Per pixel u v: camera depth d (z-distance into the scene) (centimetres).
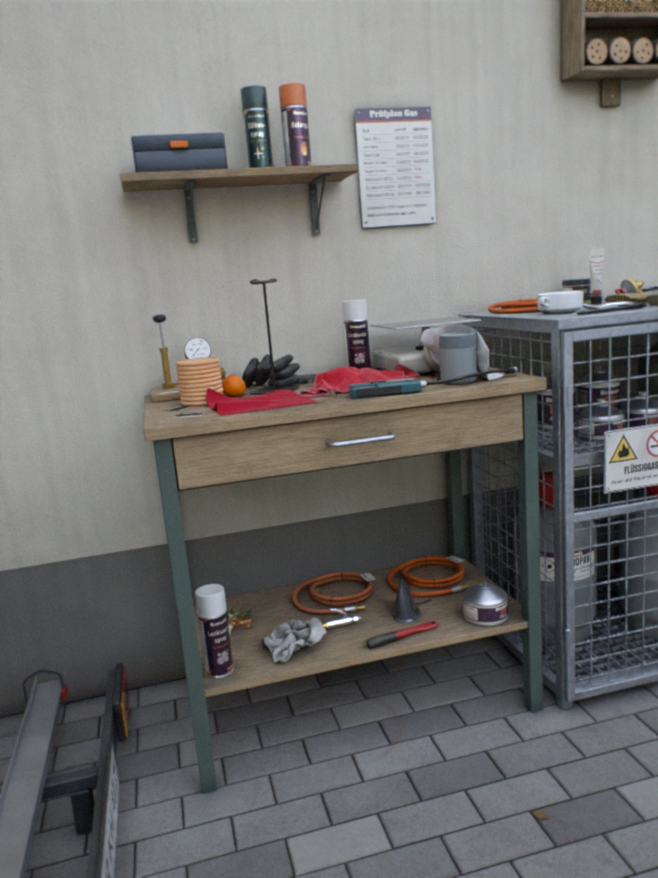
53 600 193.1
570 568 168.2
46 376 181.5
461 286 205.4
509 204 204.2
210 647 157.2
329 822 147.8
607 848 135.6
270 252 189.7
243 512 201.9
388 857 137.6
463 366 157.7
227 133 181.2
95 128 173.4
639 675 181.0
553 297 168.8
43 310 178.3
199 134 164.9
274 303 192.6
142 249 181.4
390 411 152.4
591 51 191.5
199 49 175.8
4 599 189.7
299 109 171.4
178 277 185.0
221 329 190.3
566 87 201.8
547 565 192.7
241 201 185.3
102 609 197.0
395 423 153.2
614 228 214.2
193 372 158.5
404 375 171.8
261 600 196.1
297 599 194.8
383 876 133.4
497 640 213.4
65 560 191.8
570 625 171.5
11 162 170.2
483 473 219.2
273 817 150.2
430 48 190.0
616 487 167.1
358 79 186.8
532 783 153.8
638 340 224.0
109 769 147.3
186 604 149.0
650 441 167.0
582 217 210.8
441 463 214.9
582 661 175.6
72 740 182.3
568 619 171.0
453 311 206.3
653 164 213.4
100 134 173.9
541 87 199.9
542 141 203.1
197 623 185.7
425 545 218.9
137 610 199.6
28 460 184.4
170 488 143.4
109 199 177.2
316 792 156.6
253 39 178.5
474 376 157.4
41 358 180.4
